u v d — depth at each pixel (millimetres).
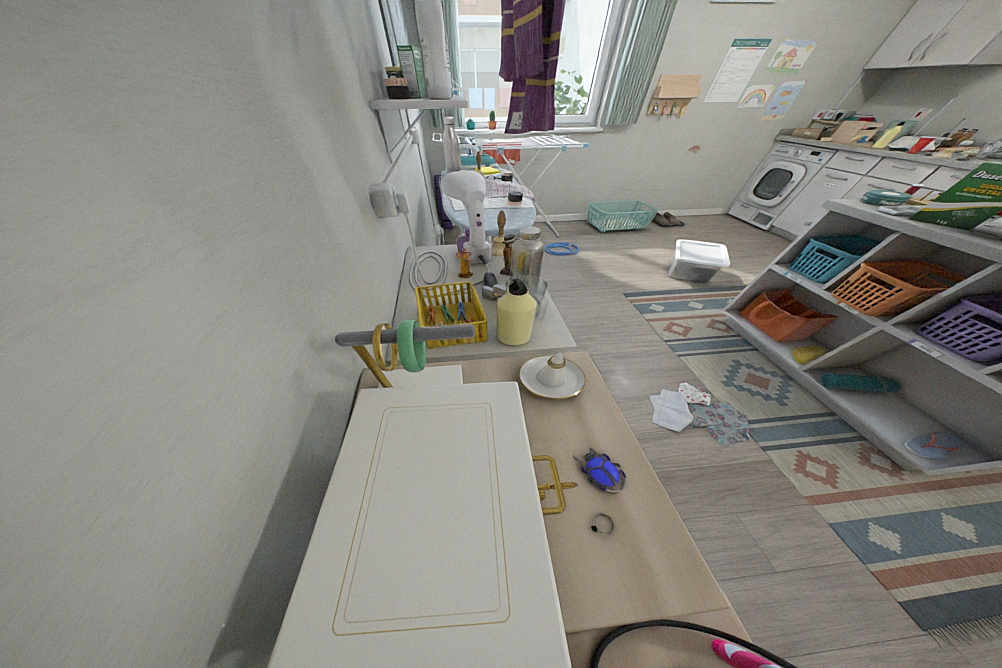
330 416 338
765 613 844
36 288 118
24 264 116
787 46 2233
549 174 2868
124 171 156
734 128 2687
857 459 1183
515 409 261
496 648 150
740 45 2197
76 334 128
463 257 762
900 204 1136
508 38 324
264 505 223
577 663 333
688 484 1117
